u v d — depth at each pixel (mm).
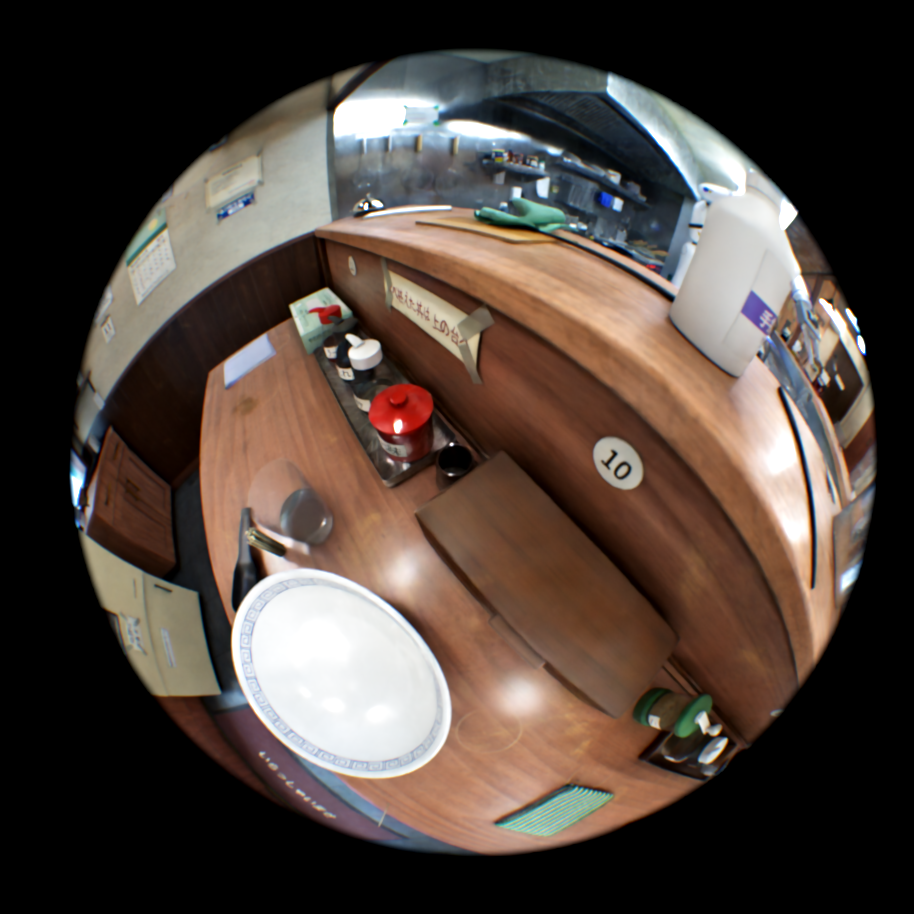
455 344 249
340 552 261
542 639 160
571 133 774
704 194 250
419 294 250
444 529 205
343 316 438
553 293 130
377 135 488
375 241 228
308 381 402
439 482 295
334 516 283
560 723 162
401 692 168
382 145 567
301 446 331
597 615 169
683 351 116
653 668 135
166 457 832
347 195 750
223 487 281
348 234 273
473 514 213
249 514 259
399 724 138
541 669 205
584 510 226
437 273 186
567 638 160
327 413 364
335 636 196
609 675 138
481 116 555
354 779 88
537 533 206
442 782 108
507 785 105
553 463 231
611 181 1150
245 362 435
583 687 134
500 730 161
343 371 356
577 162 944
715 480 91
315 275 1023
